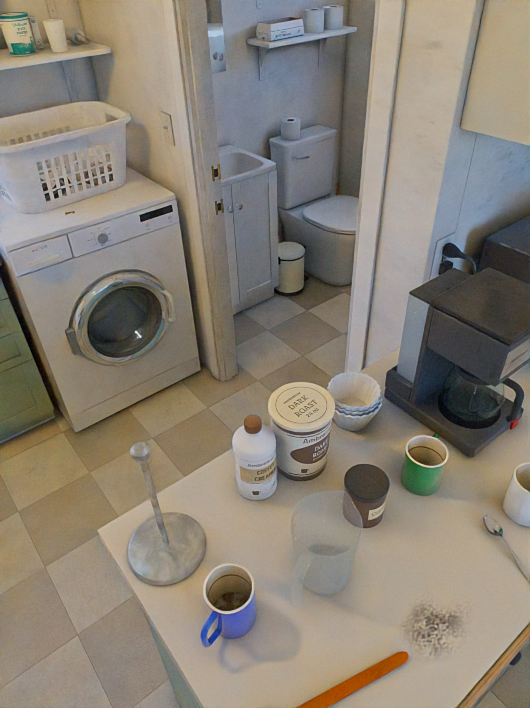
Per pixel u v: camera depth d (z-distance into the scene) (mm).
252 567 964
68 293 2081
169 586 942
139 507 1072
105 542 1014
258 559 976
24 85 2262
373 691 806
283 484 1103
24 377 2284
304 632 874
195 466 2295
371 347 1630
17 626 1799
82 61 2354
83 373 2311
